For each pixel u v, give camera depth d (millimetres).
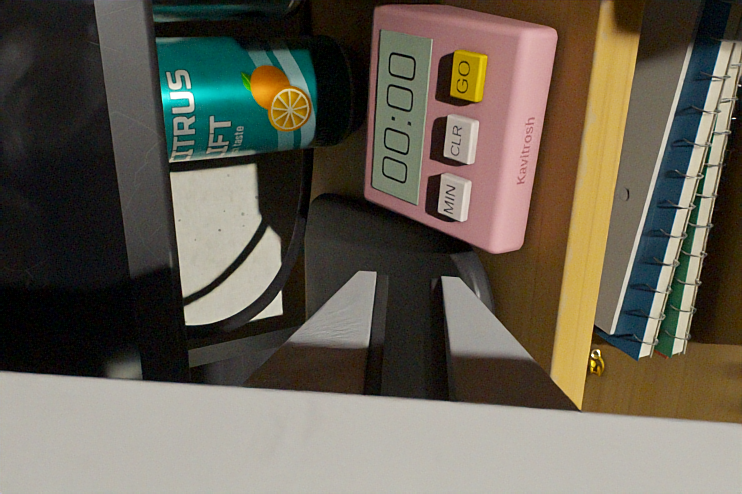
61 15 216
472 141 231
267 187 426
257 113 302
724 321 305
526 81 217
